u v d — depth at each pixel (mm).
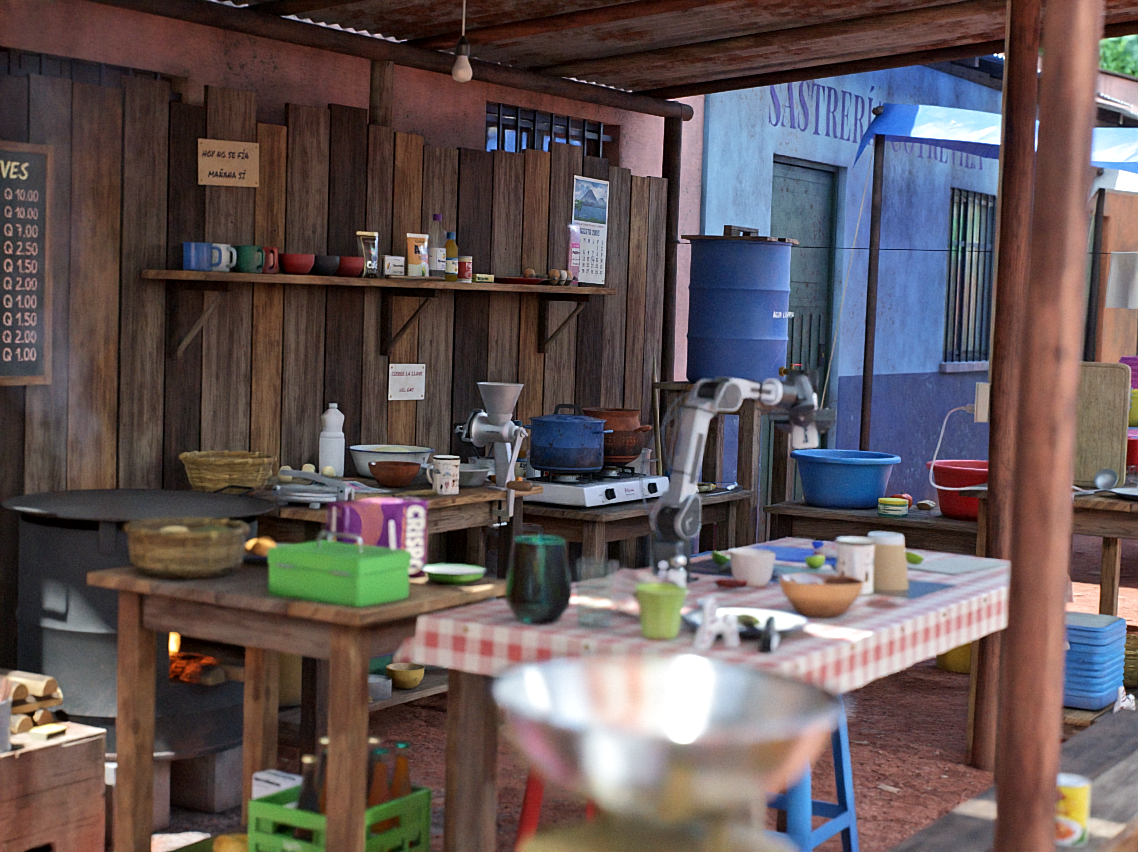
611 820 1421
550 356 7083
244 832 4019
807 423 4236
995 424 5383
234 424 5610
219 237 5500
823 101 9551
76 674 4447
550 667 1471
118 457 5217
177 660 4534
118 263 5164
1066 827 3139
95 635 4426
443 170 6425
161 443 5350
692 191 8487
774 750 1288
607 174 7351
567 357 7187
